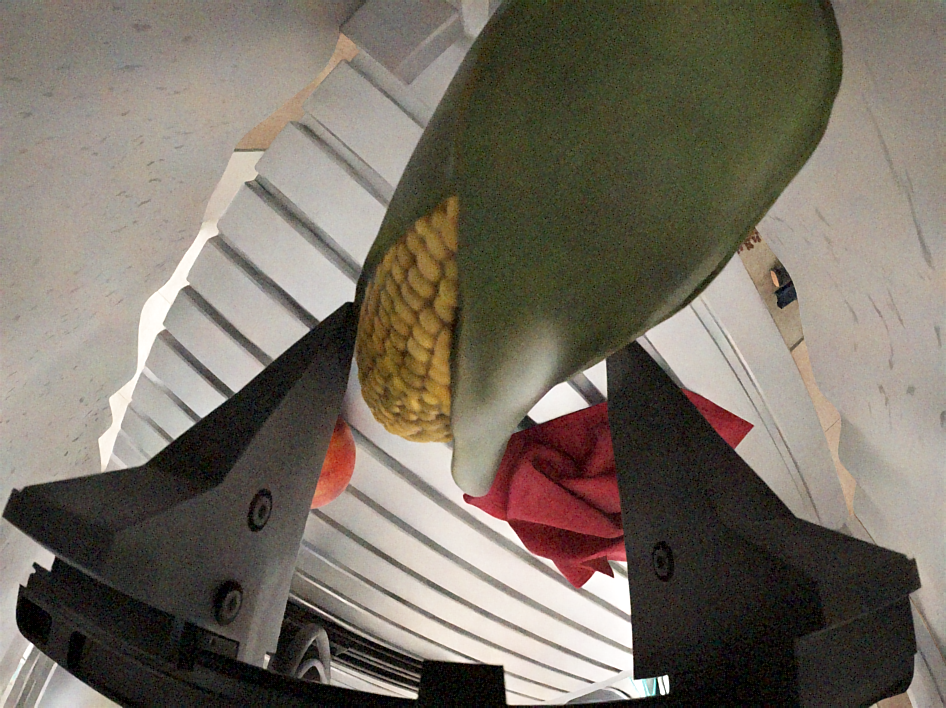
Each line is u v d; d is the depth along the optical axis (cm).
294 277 23.0
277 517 7.5
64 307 12.7
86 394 19.9
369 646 39.1
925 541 15.8
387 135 19.7
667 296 6.8
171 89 10.3
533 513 25.9
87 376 19.6
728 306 23.1
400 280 7.3
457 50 17.7
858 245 11.2
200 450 6.0
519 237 5.6
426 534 31.5
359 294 9.4
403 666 39.5
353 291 23.3
